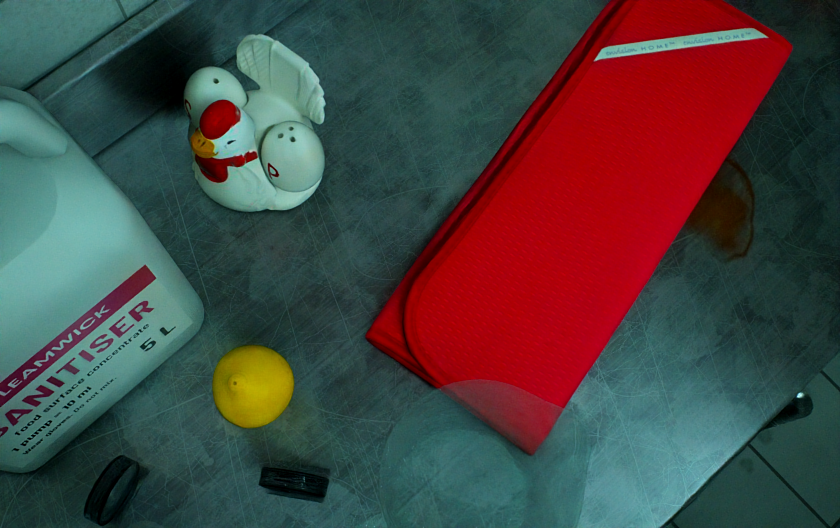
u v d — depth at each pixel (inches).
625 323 27.78
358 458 26.18
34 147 18.06
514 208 27.36
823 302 28.30
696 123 28.48
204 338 27.01
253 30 29.43
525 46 30.50
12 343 18.71
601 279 26.99
